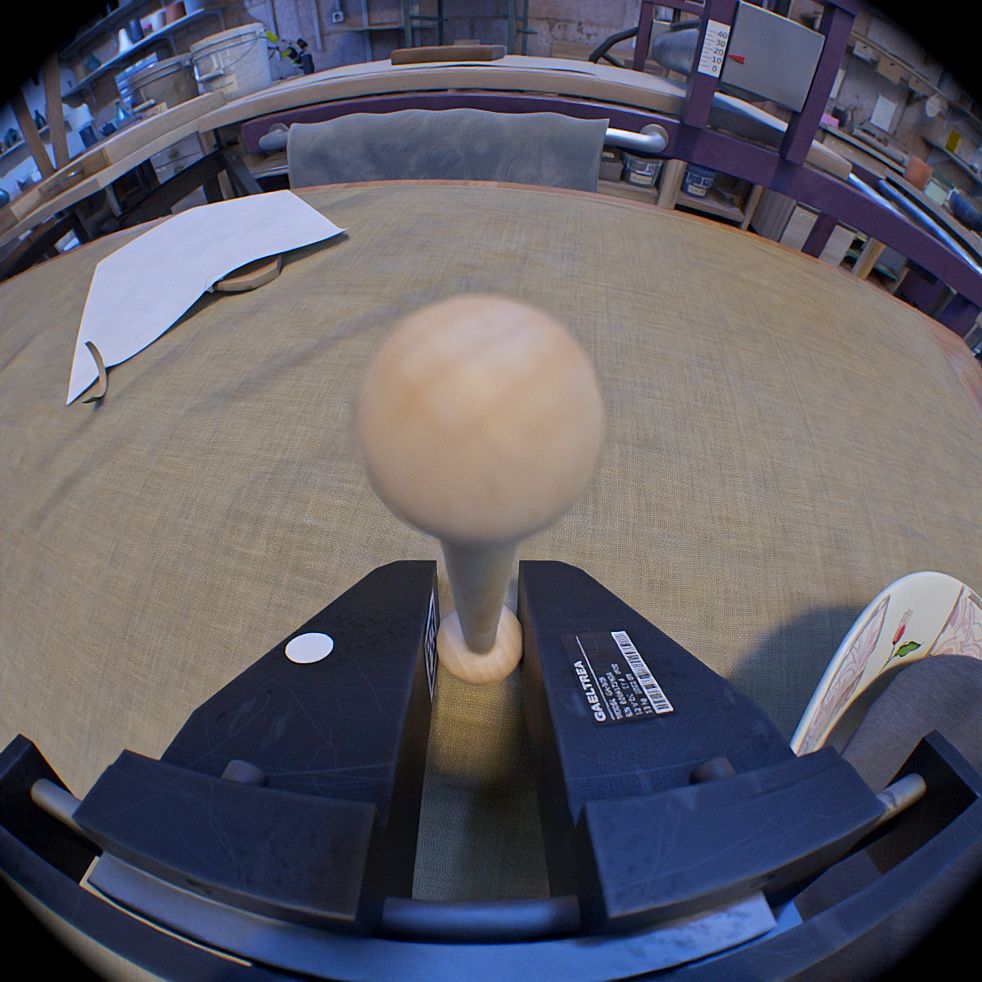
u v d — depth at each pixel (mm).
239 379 165
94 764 82
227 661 107
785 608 117
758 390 167
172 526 129
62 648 100
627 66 1314
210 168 734
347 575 123
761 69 205
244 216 266
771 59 191
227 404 158
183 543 126
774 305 206
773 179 317
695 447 149
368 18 1289
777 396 166
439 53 384
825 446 152
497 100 318
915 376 190
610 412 156
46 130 1102
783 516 135
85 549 122
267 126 342
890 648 81
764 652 111
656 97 300
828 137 1048
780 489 141
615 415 155
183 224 278
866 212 296
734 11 164
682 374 169
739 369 173
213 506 133
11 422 160
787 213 1501
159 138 409
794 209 1454
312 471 141
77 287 246
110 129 1511
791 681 105
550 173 335
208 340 181
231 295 201
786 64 188
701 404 160
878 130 1144
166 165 1608
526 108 322
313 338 177
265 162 1917
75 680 95
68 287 251
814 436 155
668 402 160
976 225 384
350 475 140
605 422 153
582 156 317
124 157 379
